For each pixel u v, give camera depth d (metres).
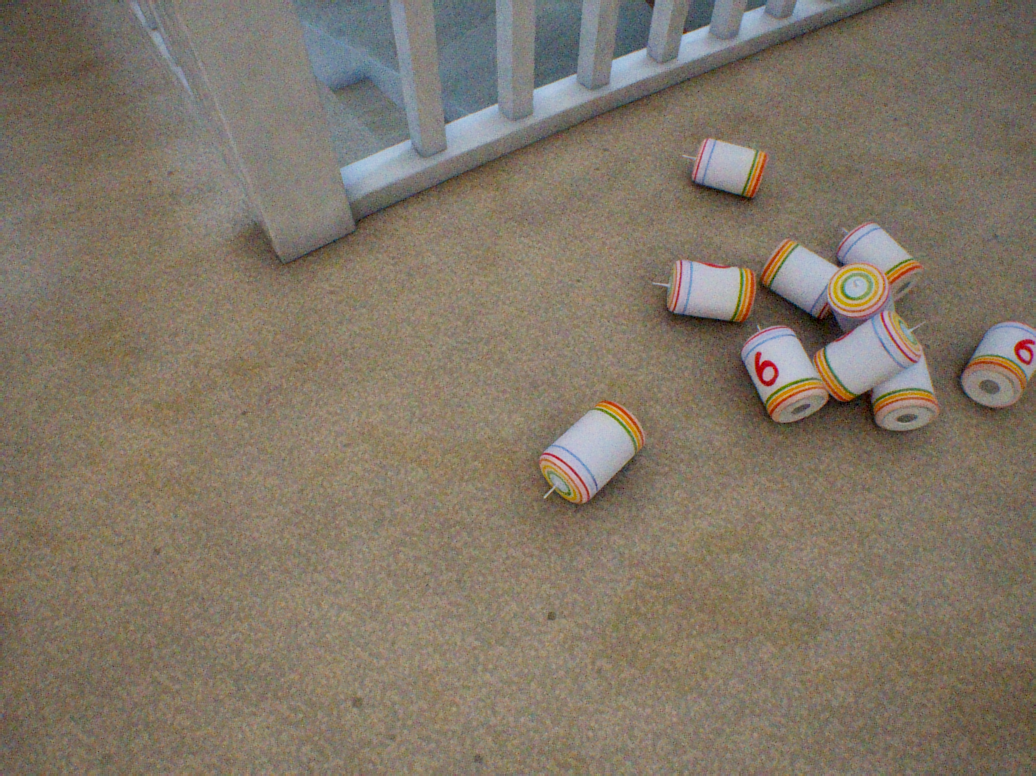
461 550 0.500
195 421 0.562
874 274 0.518
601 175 0.738
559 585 0.485
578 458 0.484
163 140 0.787
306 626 0.467
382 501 0.522
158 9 0.513
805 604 0.475
